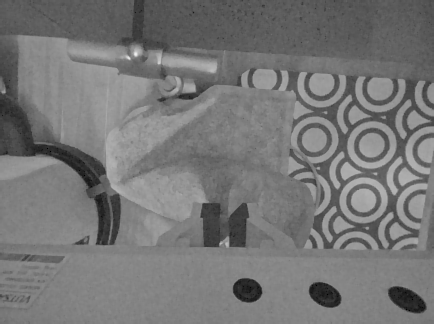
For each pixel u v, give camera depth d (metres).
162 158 0.293
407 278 0.076
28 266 0.083
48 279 0.078
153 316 0.067
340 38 1.137
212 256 0.086
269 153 0.298
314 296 0.071
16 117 0.255
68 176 0.280
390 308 0.067
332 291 0.072
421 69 0.292
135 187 0.247
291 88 0.301
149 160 0.287
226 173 0.153
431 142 0.295
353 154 0.302
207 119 0.298
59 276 0.080
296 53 1.156
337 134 0.302
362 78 0.295
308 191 0.214
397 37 1.120
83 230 0.273
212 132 0.301
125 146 0.263
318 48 1.147
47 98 0.327
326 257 0.084
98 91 0.322
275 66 0.303
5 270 0.082
